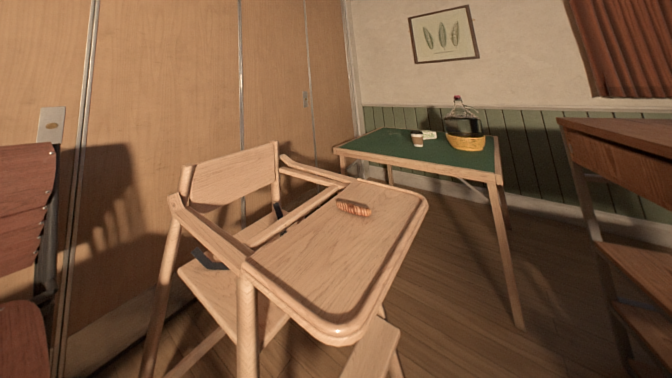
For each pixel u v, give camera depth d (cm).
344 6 239.8
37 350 34.1
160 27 101.0
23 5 71.5
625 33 123.1
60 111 73.6
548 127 144.7
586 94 136.4
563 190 138.3
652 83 116.5
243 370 36.8
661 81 115.3
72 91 76.6
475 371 68.3
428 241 124.9
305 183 154.6
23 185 50.0
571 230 129.0
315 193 160.4
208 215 103.3
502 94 160.9
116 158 82.4
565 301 88.4
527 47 154.8
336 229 47.1
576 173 75.8
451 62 182.6
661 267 60.9
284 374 69.5
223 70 121.4
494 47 166.1
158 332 56.8
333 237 44.7
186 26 110.1
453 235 128.9
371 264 37.6
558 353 71.9
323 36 203.2
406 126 199.4
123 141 84.7
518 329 79.2
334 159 184.8
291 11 174.2
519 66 156.5
